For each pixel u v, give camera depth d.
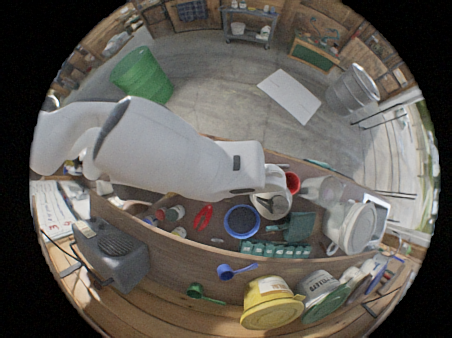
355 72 0.706
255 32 1.285
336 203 0.618
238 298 0.303
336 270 0.305
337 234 0.482
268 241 0.640
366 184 1.564
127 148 0.070
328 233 0.575
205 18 1.062
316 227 0.655
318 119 1.552
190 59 1.535
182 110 1.542
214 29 1.474
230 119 1.546
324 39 0.859
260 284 0.265
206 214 0.642
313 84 1.548
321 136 1.554
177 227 0.632
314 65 1.457
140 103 0.075
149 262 0.286
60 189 0.277
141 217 0.649
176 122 0.104
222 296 0.303
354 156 1.559
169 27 1.238
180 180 0.119
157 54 1.527
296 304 0.173
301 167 0.652
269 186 0.203
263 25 1.247
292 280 0.304
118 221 0.300
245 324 0.173
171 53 1.530
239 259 0.302
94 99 0.092
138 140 0.075
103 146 0.058
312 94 1.549
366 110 1.557
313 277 0.276
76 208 0.344
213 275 0.302
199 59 1.536
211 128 1.546
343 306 0.203
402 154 1.577
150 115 0.080
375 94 0.710
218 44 1.535
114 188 0.126
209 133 1.546
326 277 0.249
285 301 0.177
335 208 0.583
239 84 1.544
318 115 1.552
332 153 1.556
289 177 0.623
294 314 0.176
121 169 0.076
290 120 1.550
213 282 0.302
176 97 1.540
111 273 0.136
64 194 0.280
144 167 0.087
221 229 0.652
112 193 0.647
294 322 0.209
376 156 1.564
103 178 0.646
